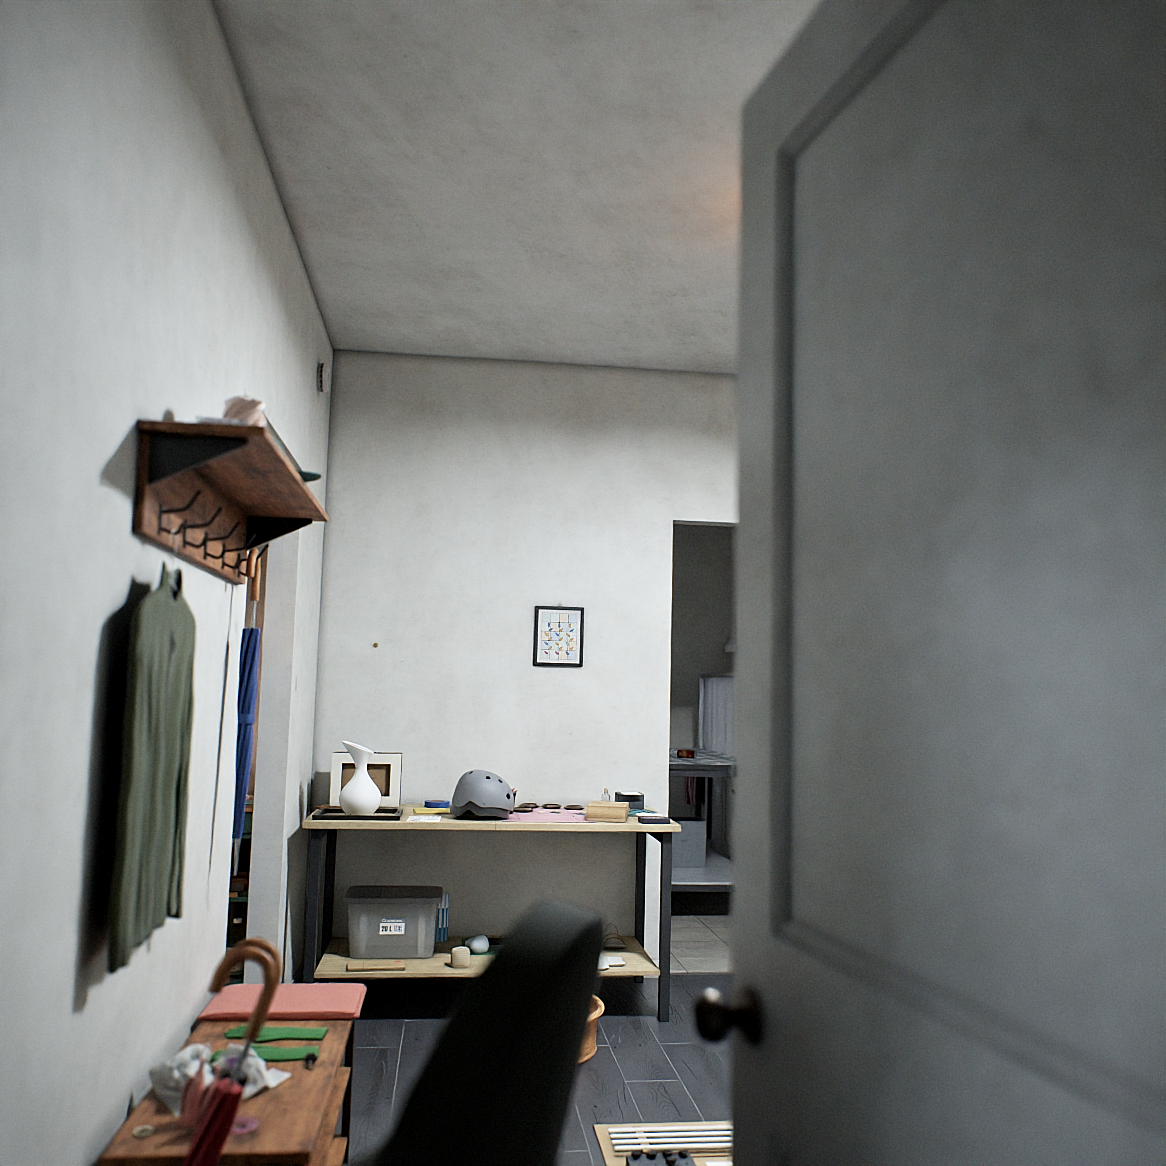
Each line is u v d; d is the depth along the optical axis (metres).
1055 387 0.756
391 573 4.937
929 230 0.923
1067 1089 0.694
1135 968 0.659
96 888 1.890
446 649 4.934
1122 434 0.692
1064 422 0.746
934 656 0.884
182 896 2.276
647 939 4.918
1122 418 0.692
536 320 4.546
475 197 3.428
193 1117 2.015
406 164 3.224
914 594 0.917
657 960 4.908
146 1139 1.953
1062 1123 0.697
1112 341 0.705
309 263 3.995
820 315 1.115
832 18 1.097
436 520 4.987
